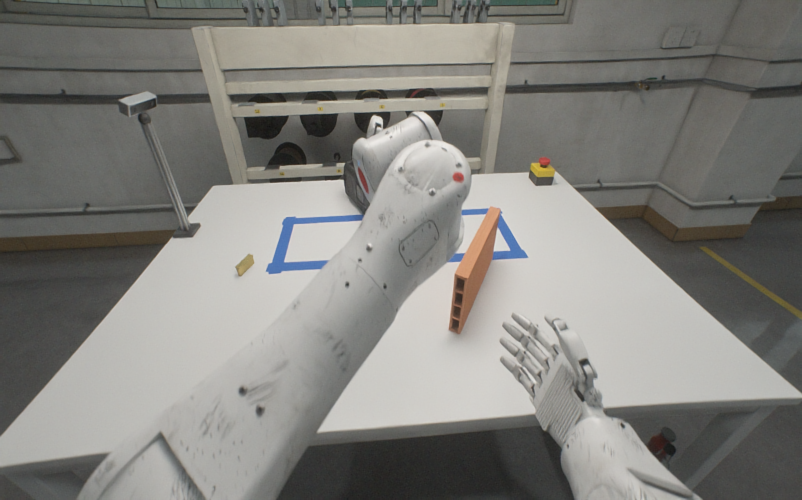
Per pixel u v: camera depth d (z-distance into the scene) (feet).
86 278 6.632
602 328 2.319
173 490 0.644
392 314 0.948
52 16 5.510
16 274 6.748
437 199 0.965
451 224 1.090
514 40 6.070
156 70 5.831
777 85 5.924
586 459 0.953
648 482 0.901
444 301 2.538
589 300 2.532
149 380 2.023
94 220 7.140
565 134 7.059
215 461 0.667
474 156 7.140
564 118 6.882
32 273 6.767
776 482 3.873
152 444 0.680
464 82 4.604
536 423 1.966
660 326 2.331
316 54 4.248
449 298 2.563
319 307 0.850
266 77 6.030
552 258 2.938
